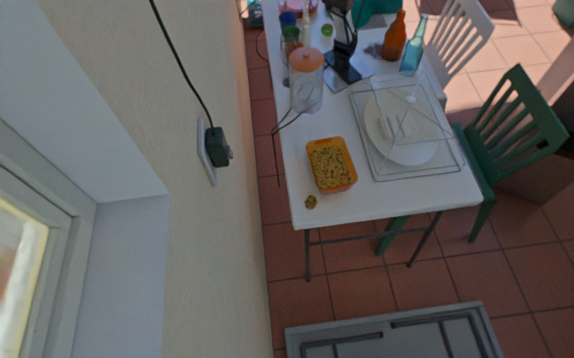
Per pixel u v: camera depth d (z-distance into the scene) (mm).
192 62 626
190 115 557
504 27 2629
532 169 1709
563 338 1553
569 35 2550
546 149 1226
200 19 772
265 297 1547
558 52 2467
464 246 1787
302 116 1327
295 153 1241
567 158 1454
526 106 1301
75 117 283
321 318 1644
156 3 448
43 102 266
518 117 1336
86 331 331
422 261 1759
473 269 1726
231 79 1289
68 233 354
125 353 319
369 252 1795
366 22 1573
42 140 301
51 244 330
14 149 283
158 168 375
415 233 1835
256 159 2125
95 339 327
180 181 452
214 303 555
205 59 770
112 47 299
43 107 270
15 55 230
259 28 2763
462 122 2192
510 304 1636
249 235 1212
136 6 372
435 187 1145
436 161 1196
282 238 1857
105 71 280
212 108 779
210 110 749
